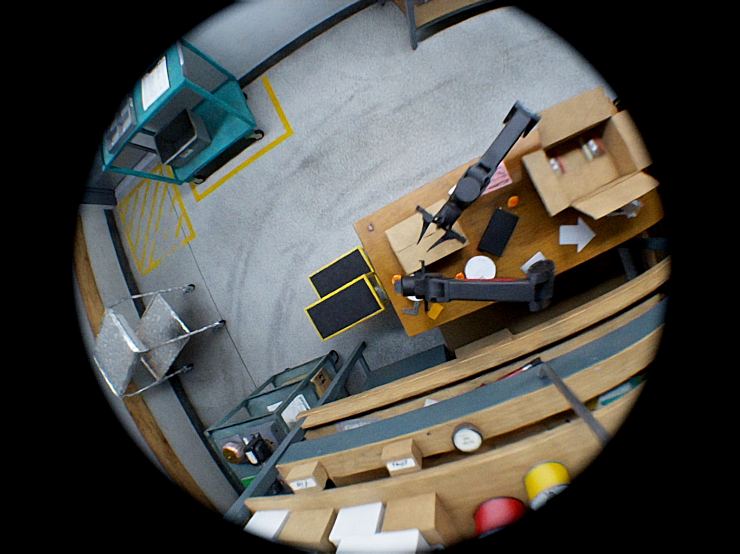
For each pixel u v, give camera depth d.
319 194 1.862
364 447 0.673
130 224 2.306
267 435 1.088
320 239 1.889
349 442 0.723
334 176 1.827
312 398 1.450
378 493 0.498
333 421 0.986
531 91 1.507
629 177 0.728
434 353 1.525
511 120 0.672
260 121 1.914
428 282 0.680
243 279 2.056
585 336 0.772
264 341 2.064
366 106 1.738
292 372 1.828
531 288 0.552
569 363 0.597
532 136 0.896
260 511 0.580
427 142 1.677
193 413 2.291
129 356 1.406
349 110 1.765
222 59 1.578
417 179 1.711
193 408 2.318
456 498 0.464
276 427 1.120
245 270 2.045
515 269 0.951
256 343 2.082
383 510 0.488
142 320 1.862
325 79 1.781
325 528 0.470
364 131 1.756
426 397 0.900
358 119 1.757
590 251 0.887
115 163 2.024
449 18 1.561
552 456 0.418
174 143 1.869
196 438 2.186
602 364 0.531
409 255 0.921
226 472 2.249
